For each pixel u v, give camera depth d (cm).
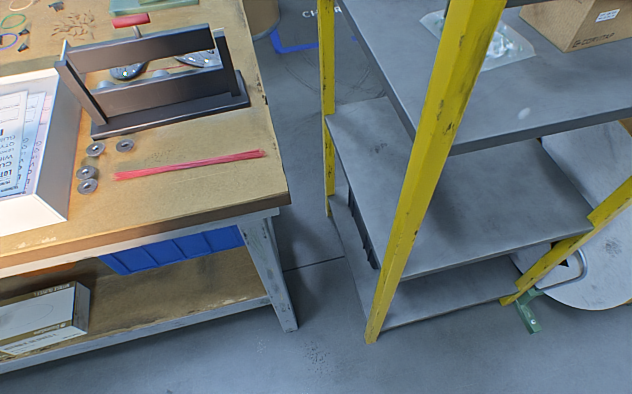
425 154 39.6
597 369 108.0
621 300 83.1
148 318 95.2
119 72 61.5
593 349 111.2
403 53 49.1
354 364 110.1
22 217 43.9
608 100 43.1
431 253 73.7
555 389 105.2
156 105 56.5
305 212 141.5
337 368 109.5
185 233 56.4
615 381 106.1
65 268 102.2
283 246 133.3
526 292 111.3
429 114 36.5
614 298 84.9
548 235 75.5
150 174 50.7
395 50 49.5
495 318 117.1
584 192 86.6
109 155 52.9
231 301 97.3
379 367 109.4
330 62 84.4
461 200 80.9
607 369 108.0
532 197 81.1
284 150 160.3
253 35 206.2
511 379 106.9
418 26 52.8
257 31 206.0
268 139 54.2
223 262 103.9
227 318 118.7
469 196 81.5
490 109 42.5
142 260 97.1
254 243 64.8
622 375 107.0
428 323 116.6
